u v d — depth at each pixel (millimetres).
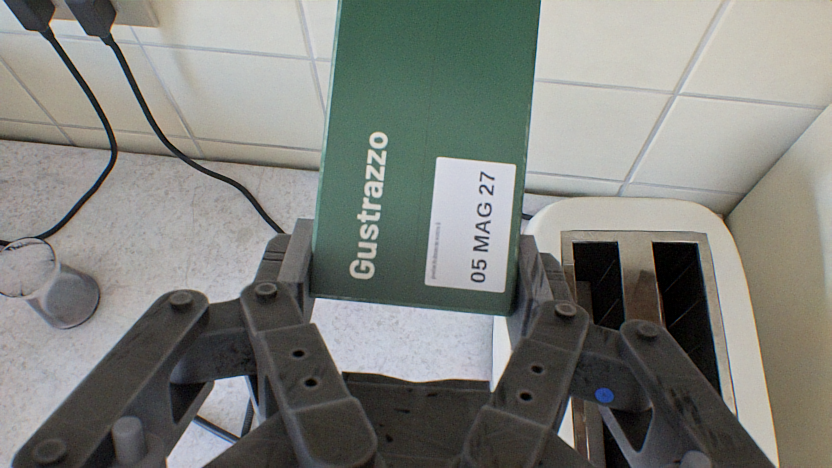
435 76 186
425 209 184
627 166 672
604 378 163
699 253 485
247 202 719
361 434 116
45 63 634
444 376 644
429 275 183
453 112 186
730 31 492
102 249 700
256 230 706
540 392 133
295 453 121
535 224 500
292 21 541
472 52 187
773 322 586
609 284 510
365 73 186
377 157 185
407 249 184
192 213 715
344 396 128
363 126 185
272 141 713
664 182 691
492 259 184
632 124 609
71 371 650
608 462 505
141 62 614
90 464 118
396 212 184
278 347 139
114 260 695
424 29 187
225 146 734
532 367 140
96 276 688
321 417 119
